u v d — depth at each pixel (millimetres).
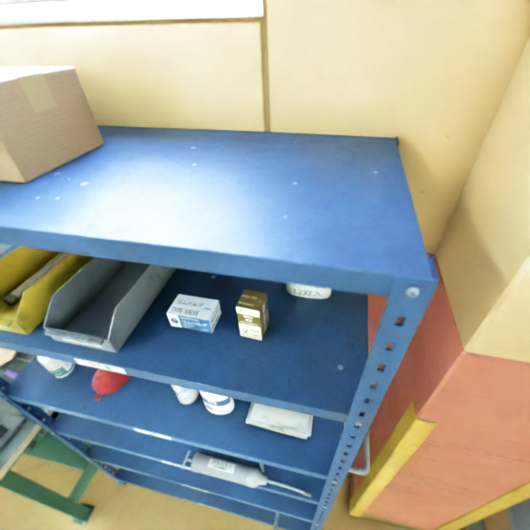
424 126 591
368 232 354
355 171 489
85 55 645
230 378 576
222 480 1279
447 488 1016
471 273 567
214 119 675
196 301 671
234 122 669
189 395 889
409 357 883
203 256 341
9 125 450
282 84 598
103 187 467
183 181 475
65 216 401
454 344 601
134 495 1621
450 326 630
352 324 667
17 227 383
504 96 530
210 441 835
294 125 645
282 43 554
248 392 553
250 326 617
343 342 632
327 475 768
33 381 988
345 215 384
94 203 427
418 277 290
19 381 990
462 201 649
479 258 544
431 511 1215
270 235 354
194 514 1553
